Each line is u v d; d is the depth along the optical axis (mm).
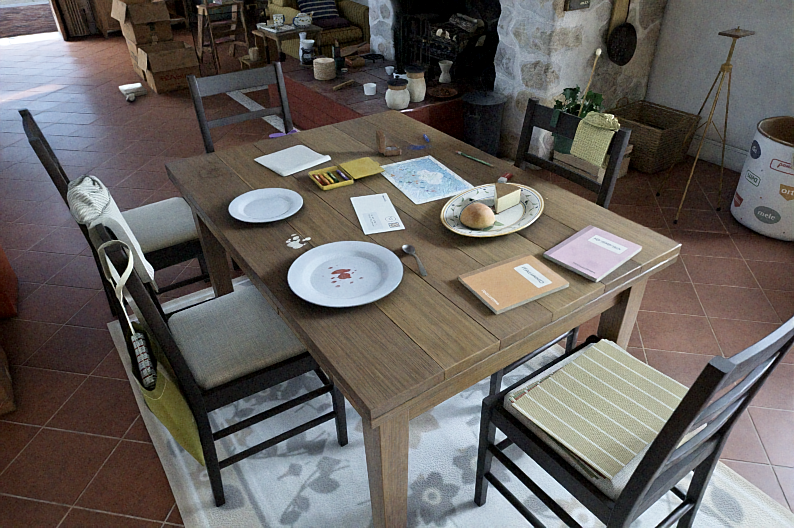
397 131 2100
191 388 1377
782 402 1958
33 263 2750
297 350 1542
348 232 1478
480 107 3405
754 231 2936
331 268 1323
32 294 2535
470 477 1710
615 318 1533
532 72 3336
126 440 1851
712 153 3654
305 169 1819
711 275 2606
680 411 909
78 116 4588
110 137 4181
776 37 3146
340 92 3825
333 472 1729
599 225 1496
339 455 1781
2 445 1836
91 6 7124
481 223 1444
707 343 2215
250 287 1765
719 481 1689
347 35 5378
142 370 1280
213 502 1648
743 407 1231
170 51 4980
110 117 4558
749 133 3436
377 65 4415
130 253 1142
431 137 2045
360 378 1033
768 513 1599
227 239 1456
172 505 1651
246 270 1392
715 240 2865
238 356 1498
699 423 983
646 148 3485
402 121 2191
